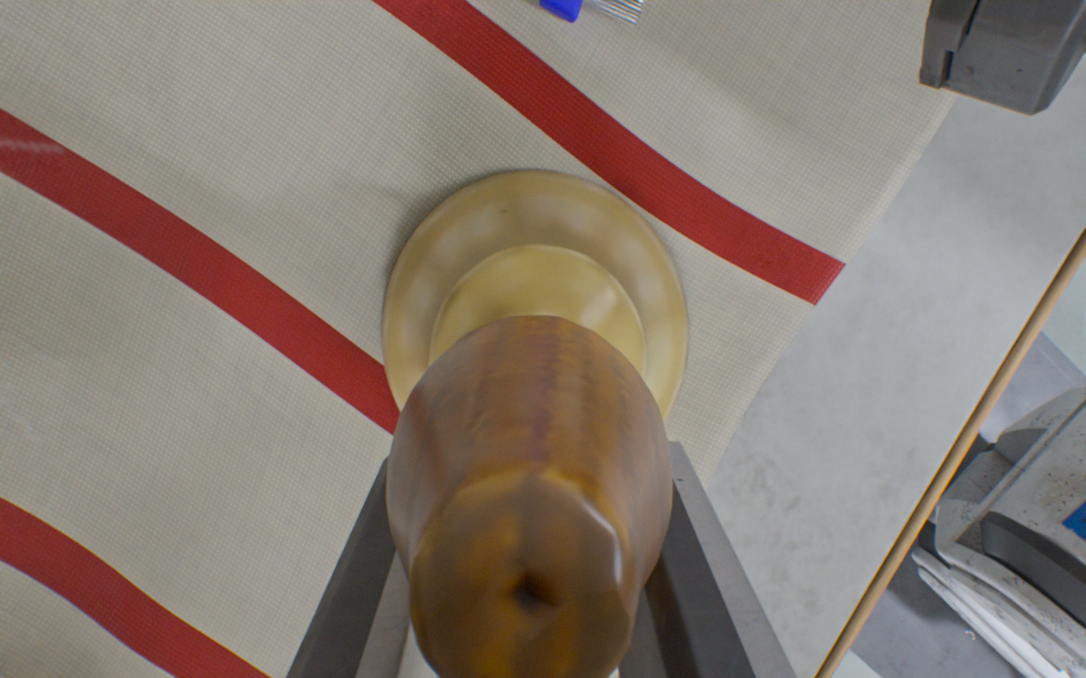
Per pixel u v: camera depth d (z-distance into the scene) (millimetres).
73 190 190
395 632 58
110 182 191
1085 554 486
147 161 190
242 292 194
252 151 191
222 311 195
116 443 197
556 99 193
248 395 197
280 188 192
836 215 198
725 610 61
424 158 193
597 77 193
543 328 62
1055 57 127
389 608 61
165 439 197
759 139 196
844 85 196
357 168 193
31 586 199
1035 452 619
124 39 188
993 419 965
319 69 190
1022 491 542
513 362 55
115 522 198
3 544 198
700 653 56
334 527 201
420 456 50
